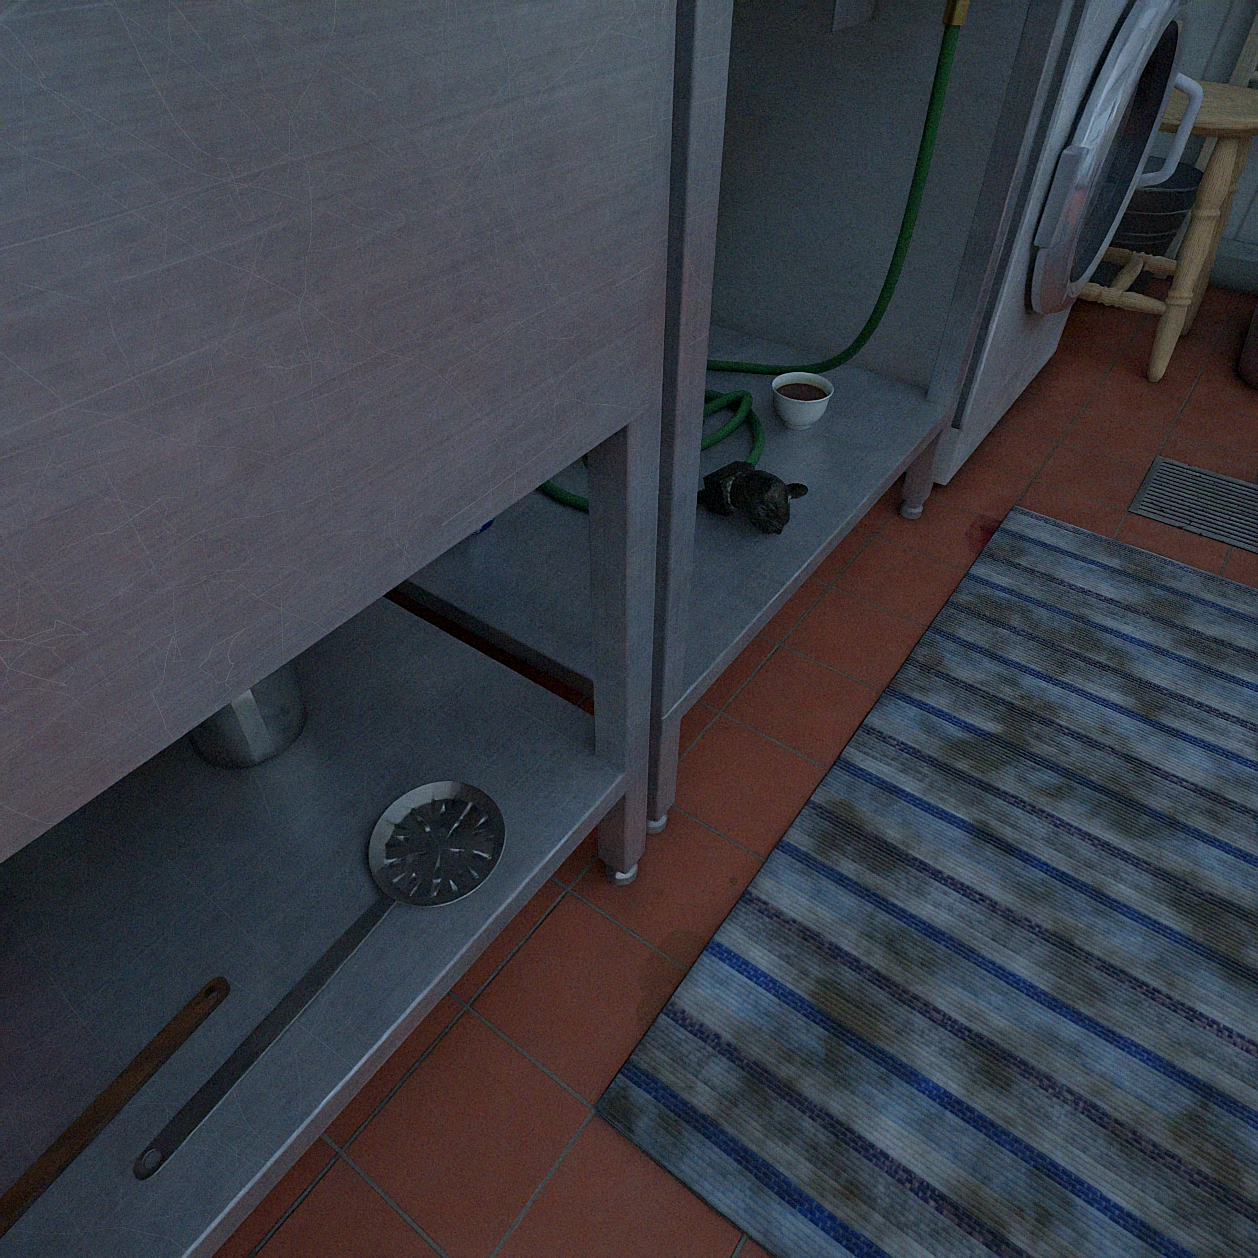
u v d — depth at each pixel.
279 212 0.278
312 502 0.337
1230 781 1.002
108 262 0.243
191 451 0.287
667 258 0.537
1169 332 1.658
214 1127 0.560
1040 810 0.972
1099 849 0.936
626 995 0.825
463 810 0.724
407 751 0.784
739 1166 0.715
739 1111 0.746
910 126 1.163
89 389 0.253
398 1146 0.731
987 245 1.096
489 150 0.337
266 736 0.705
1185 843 0.942
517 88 0.336
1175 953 0.851
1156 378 1.712
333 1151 0.728
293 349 0.302
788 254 1.364
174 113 0.241
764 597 0.940
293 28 0.258
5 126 0.212
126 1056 0.591
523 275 0.381
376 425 0.347
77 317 0.242
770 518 0.988
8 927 0.659
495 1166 0.720
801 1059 0.777
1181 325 1.651
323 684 0.844
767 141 1.287
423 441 0.372
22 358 0.235
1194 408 1.644
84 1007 0.615
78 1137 0.546
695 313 0.564
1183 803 0.980
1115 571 1.280
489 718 0.813
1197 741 1.045
